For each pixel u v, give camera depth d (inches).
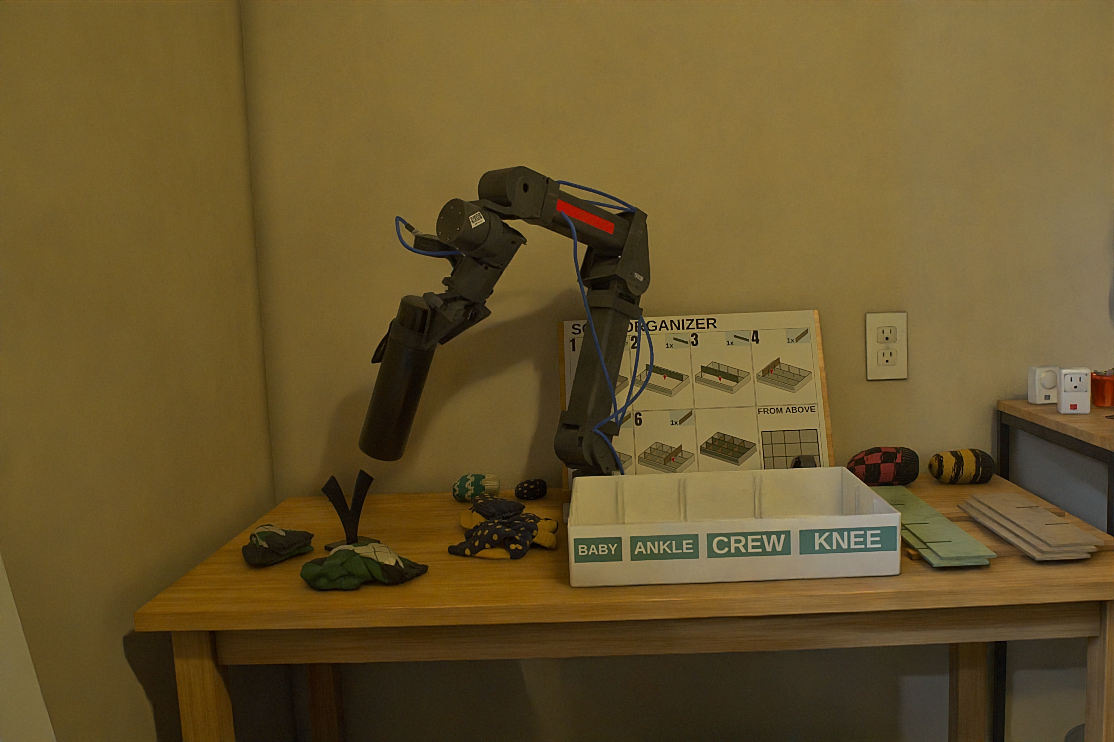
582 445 57.39
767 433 63.59
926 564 47.20
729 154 65.96
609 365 58.94
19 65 39.88
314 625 45.12
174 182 54.88
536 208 54.13
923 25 64.53
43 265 41.32
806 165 65.82
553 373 68.01
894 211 65.90
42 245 41.29
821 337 65.18
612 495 56.96
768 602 44.12
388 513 62.79
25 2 40.39
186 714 47.12
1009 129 65.00
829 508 56.51
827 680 69.51
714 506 56.78
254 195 67.57
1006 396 66.88
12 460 38.52
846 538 45.65
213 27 61.31
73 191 43.97
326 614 45.04
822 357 64.78
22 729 33.40
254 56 66.57
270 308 68.35
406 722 71.14
